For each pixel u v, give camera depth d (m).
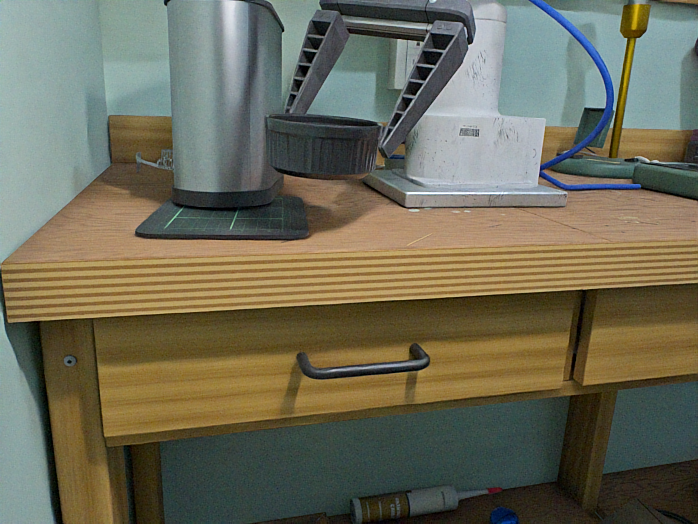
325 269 0.406
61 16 0.563
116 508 0.490
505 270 0.445
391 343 0.469
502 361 0.502
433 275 0.430
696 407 1.327
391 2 0.458
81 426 0.439
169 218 0.472
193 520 1.070
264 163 0.531
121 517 0.517
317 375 0.421
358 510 1.096
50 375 0.422
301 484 1.109
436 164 0.619
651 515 0.861
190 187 0.511
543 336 0.506
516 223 0.522
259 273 0.395
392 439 1.134
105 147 0.815
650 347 0.542
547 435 1.235
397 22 0.468
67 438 0.439
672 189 0.724
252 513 1.098
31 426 0.414
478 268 0.438
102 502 0.461
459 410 1.156
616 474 1.297
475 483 1.220
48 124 0.496
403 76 0.900
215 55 0.479
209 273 0.386
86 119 0.676
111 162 0.863
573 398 1.199
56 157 0.520
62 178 0.541
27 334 0.412
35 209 0.445
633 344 0.535
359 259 0.411
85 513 0.460
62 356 0.421
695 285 0.535
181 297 0.385
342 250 0.409
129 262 0.370
